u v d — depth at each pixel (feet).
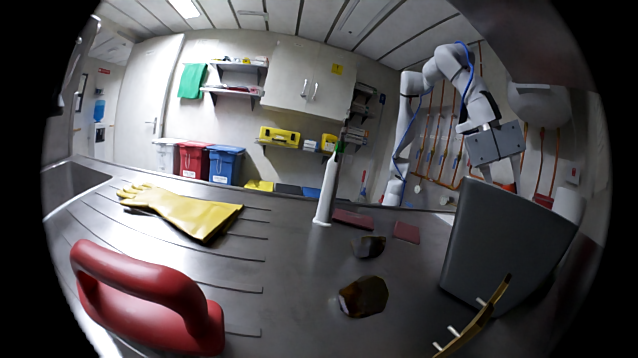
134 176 0.923
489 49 1.986
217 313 0.271
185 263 0.482
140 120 3.376
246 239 0.780
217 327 0.235
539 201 0.881
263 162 5.411
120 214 0.480
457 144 3.257
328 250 0.863
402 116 2.096
